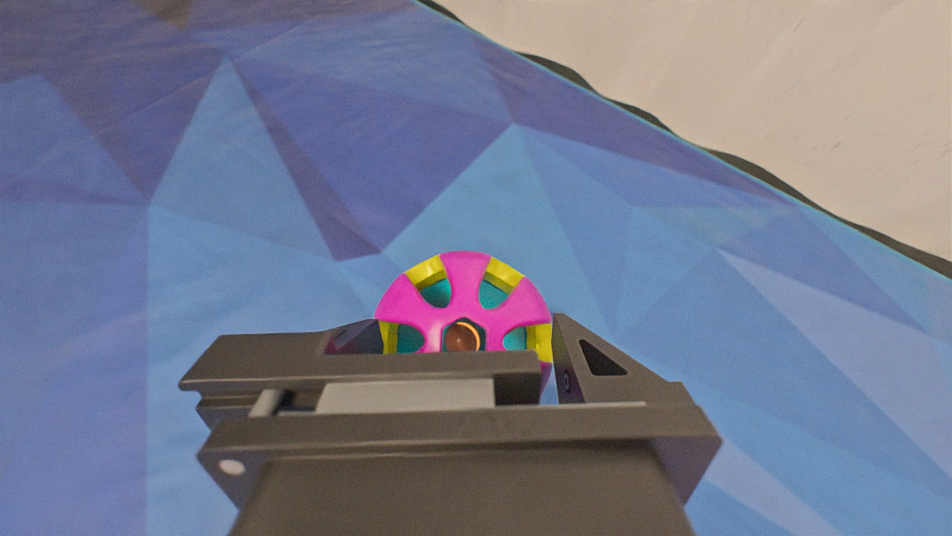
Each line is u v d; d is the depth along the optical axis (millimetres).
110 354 256
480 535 58
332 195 333
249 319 275
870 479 258
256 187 330
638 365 115
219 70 397
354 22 456
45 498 217
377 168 352
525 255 320
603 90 425
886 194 334
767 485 251
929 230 341
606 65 405
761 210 366
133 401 244
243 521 61
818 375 290
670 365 284
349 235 315
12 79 367
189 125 358
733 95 348
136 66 390
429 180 350
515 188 354
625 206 354
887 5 261
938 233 339
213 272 290
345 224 320
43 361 251
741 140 383
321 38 436
